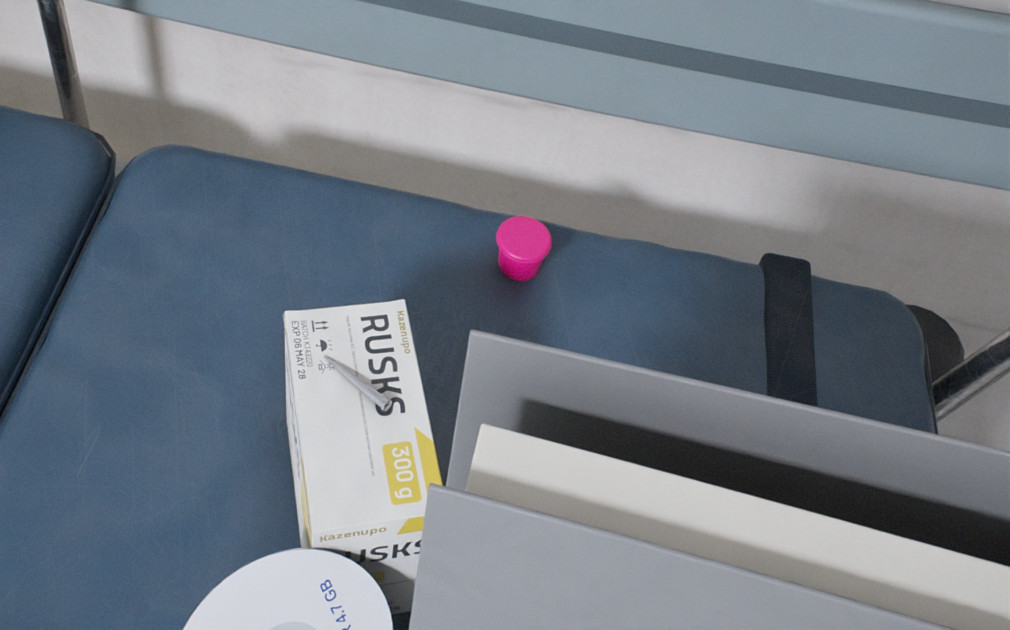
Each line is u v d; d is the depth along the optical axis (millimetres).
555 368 431
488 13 949
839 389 844
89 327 790
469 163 1104
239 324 807
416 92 1050
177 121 1120
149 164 886
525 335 834
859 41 924
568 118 1047
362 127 1090
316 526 602
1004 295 1136
